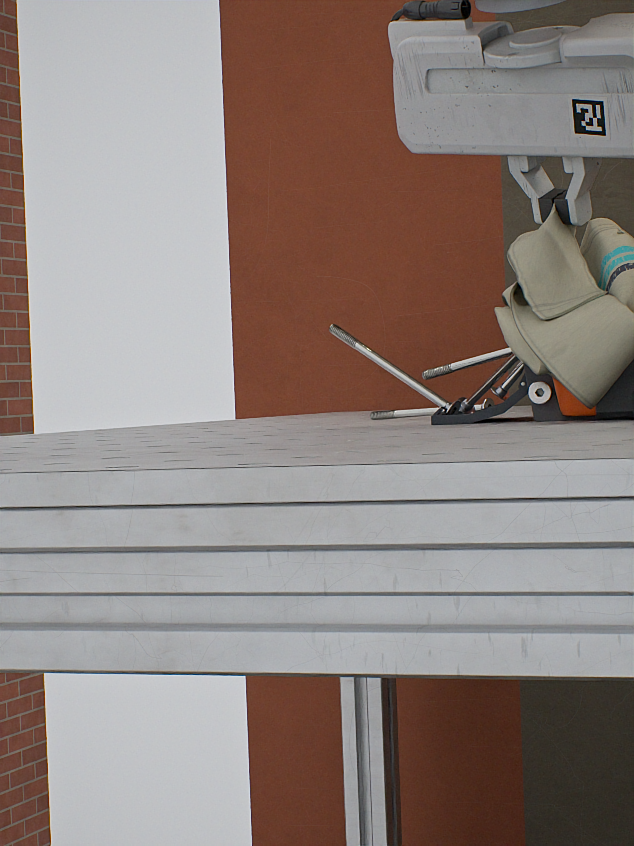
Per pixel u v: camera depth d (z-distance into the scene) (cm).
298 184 217.7
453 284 212.2
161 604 72.7
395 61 126.2
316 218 217.1
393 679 203.3
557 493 65.6
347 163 215.7
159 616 72.8
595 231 126.6
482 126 124.3
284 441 100.4
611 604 67.2
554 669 66.9
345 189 215.9
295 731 219.8
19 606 74.7
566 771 209.7
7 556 73.7
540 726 210.5
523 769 211.3
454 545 67.0
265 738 221.0
